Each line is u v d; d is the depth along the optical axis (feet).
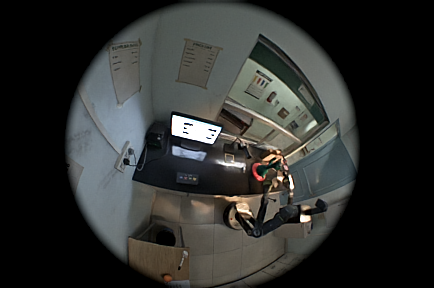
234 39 0.984
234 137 3.723
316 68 0.889
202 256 2.751
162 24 0.626
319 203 1.090
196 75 1.638
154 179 1.958
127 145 1.348
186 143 2.826
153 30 0.647
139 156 2.081
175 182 2.125
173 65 1.408
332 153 3.012
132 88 1.099
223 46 1.122
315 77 1.083
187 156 2.648
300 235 2.457
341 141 2.380
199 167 2.590
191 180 2.242
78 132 0.325
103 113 0.665
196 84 1.814
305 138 3.370
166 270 0.800
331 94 1.173
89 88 0.315
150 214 3.120
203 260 2.595
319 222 2.375
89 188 0.460
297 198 4.809
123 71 0.707
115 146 1.033
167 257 1.084
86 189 0.404
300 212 1.400
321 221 2.273
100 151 0.723
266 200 2.207
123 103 1.022
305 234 2.243
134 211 1.710
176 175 2.233
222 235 3.799
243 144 2.384
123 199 1.284
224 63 1.414
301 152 14.846
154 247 1.145
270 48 1.090
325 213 2.083
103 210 0.623
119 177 1.218
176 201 4.233
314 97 1.688
